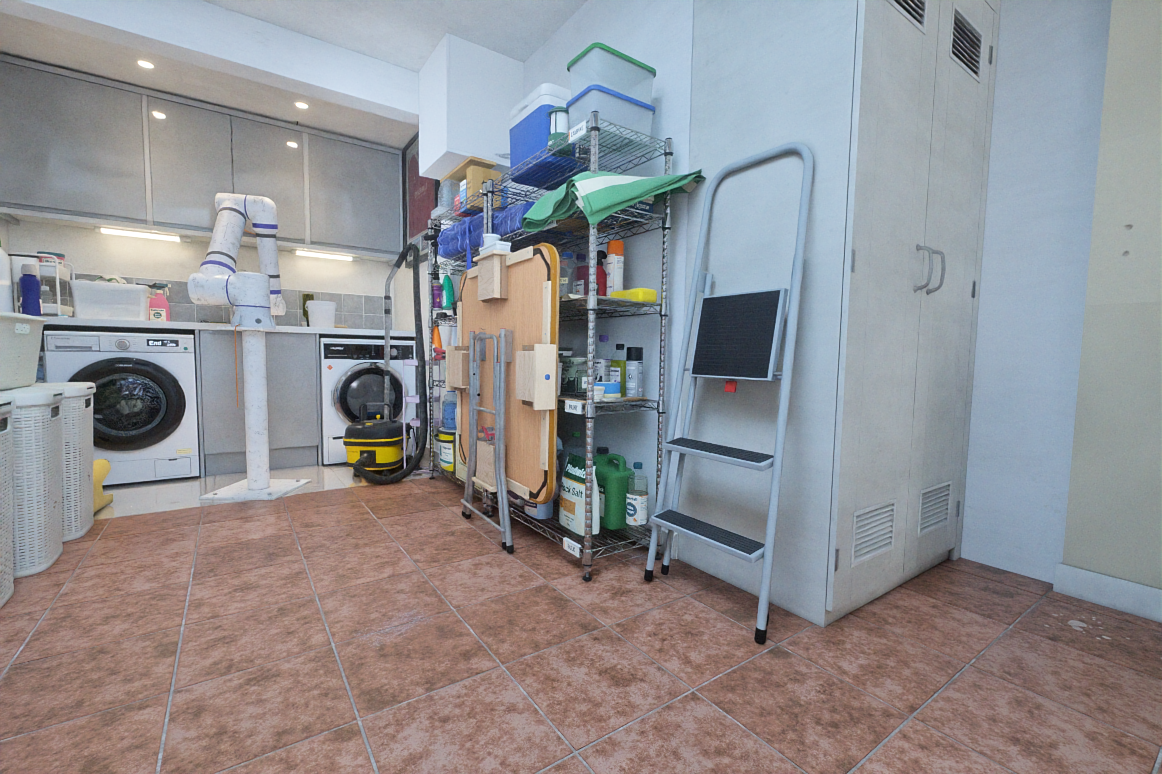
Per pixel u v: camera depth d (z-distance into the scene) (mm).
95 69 2751
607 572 1772
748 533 1630
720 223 1686
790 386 1370
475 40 2554
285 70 2493
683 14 1790
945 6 1555
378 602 1534
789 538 1509
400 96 2811
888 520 1570
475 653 1282
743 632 1400
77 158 2775
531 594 1601
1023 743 1010
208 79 2835
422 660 1249
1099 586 1593
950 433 1814
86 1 2081
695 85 1757
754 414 1598
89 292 2699
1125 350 1542
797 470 1481
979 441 1900
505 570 1774
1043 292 1738
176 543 1970
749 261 1596
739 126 1612
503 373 1939
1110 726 1062
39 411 1668
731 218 1648
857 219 1342
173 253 3319
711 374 1582
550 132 1905
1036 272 1752
